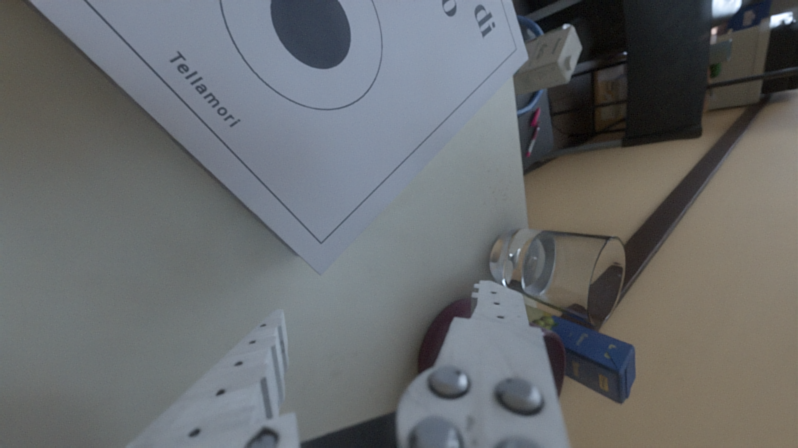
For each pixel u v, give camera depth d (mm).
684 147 1297
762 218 681
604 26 1207
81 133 126
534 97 812
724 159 1037
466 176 274
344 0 139
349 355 224
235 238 167
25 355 125
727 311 477
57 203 125
